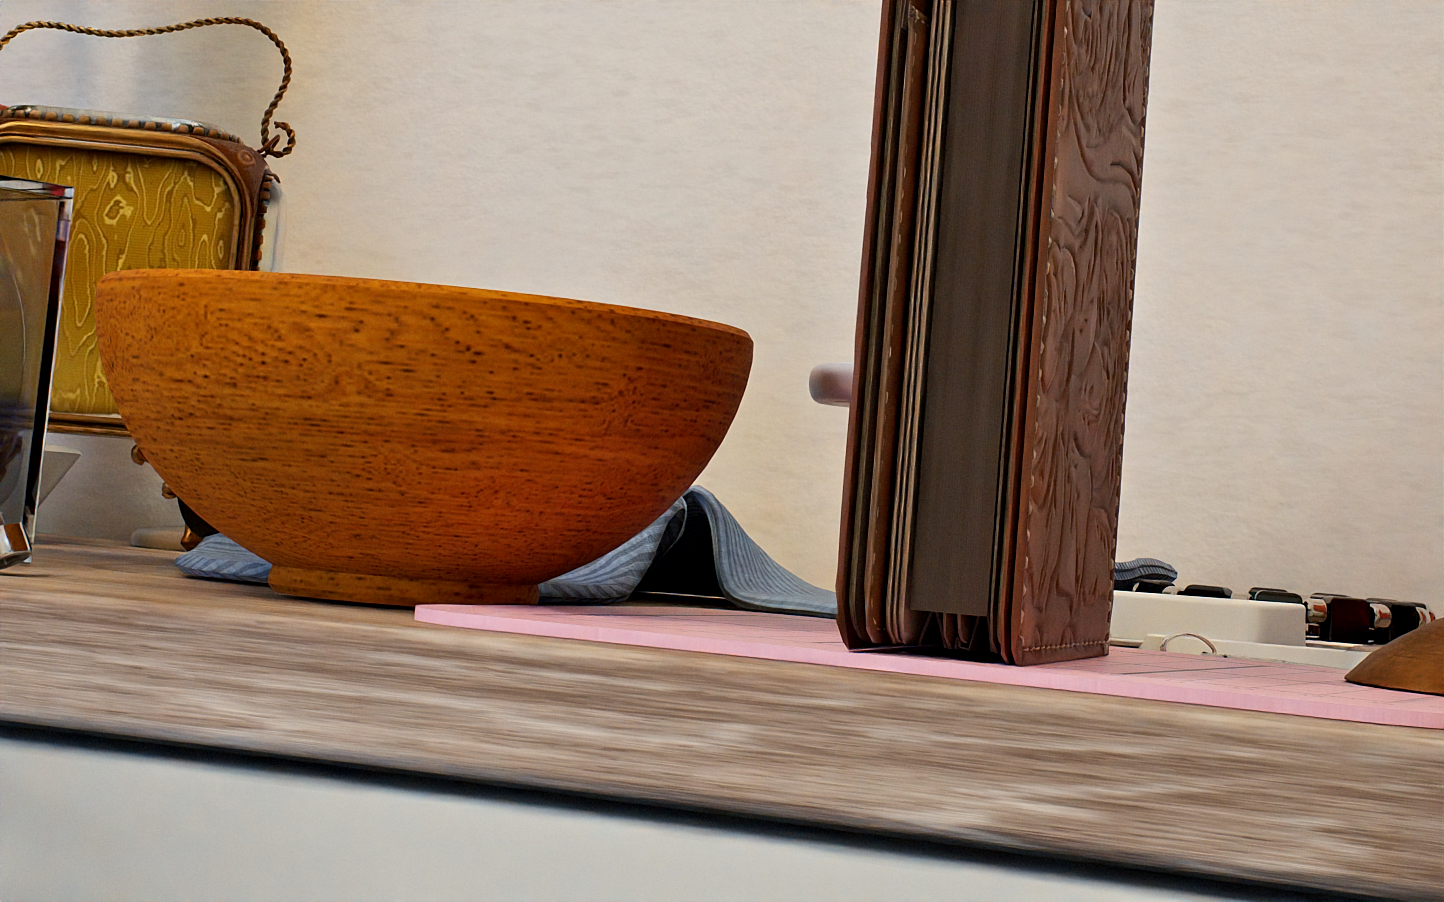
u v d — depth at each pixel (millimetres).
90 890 443
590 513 474
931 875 388
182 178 627
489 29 788
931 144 412
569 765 408
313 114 808
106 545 740
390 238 792
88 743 455
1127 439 698
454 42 792
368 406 448
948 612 401
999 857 396
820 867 395
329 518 463
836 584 400
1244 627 551
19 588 454
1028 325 404
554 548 478
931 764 386
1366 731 364
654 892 404
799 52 749
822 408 732
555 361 453
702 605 633
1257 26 699
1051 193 405
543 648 413
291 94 812
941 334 407
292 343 448
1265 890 384
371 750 422
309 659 428
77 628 446
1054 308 411
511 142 781
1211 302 694
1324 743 365
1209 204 697
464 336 447
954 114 411
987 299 406
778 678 397
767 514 734
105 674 442
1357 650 566
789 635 447
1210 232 696
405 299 446
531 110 779
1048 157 405
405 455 452
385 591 476
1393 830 360
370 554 469
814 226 740
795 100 747
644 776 403
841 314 733
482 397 450
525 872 413
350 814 426
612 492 473
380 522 462
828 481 728
